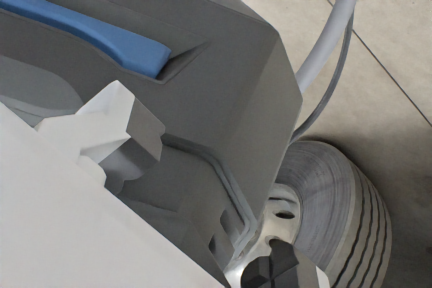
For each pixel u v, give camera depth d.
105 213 0.079
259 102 0.174
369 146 2.315
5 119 0.075
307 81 0.255
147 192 0.144
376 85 2.022
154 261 0.082
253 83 0.172
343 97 2.154
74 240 0.072
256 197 0.171
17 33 0.148
